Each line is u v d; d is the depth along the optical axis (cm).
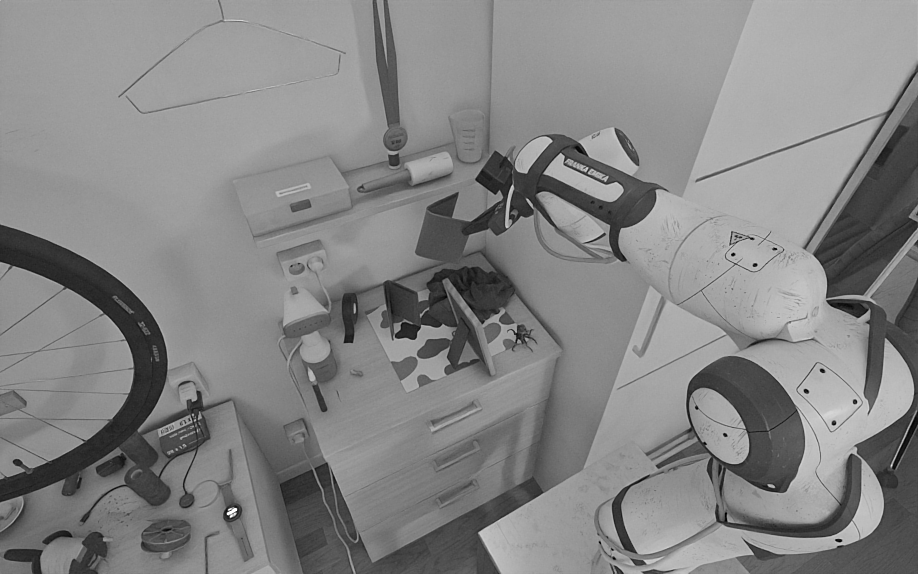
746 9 59.6
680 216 52.7
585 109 91.6
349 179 115.2
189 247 111.8
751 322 45.0
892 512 176.8
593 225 72.5
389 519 146.2
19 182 89.1
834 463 44.0
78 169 92.0
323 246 128.5
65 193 93.5
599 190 58.4
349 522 177.1
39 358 112.0
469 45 112.1
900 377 42.5
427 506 153.1
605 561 89.7
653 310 107.7
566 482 107.6
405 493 140.0
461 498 162.0
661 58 72.8
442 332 131.5
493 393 126.5
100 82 85.3
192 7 84.6
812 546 46.3
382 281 146.3
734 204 94.6
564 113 97.5
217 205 108.6
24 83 80.8
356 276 140.3
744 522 50.7
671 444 187.9
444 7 104.2
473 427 133.5
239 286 124.5
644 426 158.9
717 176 85.6
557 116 99.8
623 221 55.0
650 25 72.6
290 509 180.6
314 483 187.3
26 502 125.1
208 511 122.9
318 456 187.8
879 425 42.4
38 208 93.1
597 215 57.9
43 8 76.2
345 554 169.7
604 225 58.0
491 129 126.2
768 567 165.0
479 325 105.5
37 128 85.3
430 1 102.1
